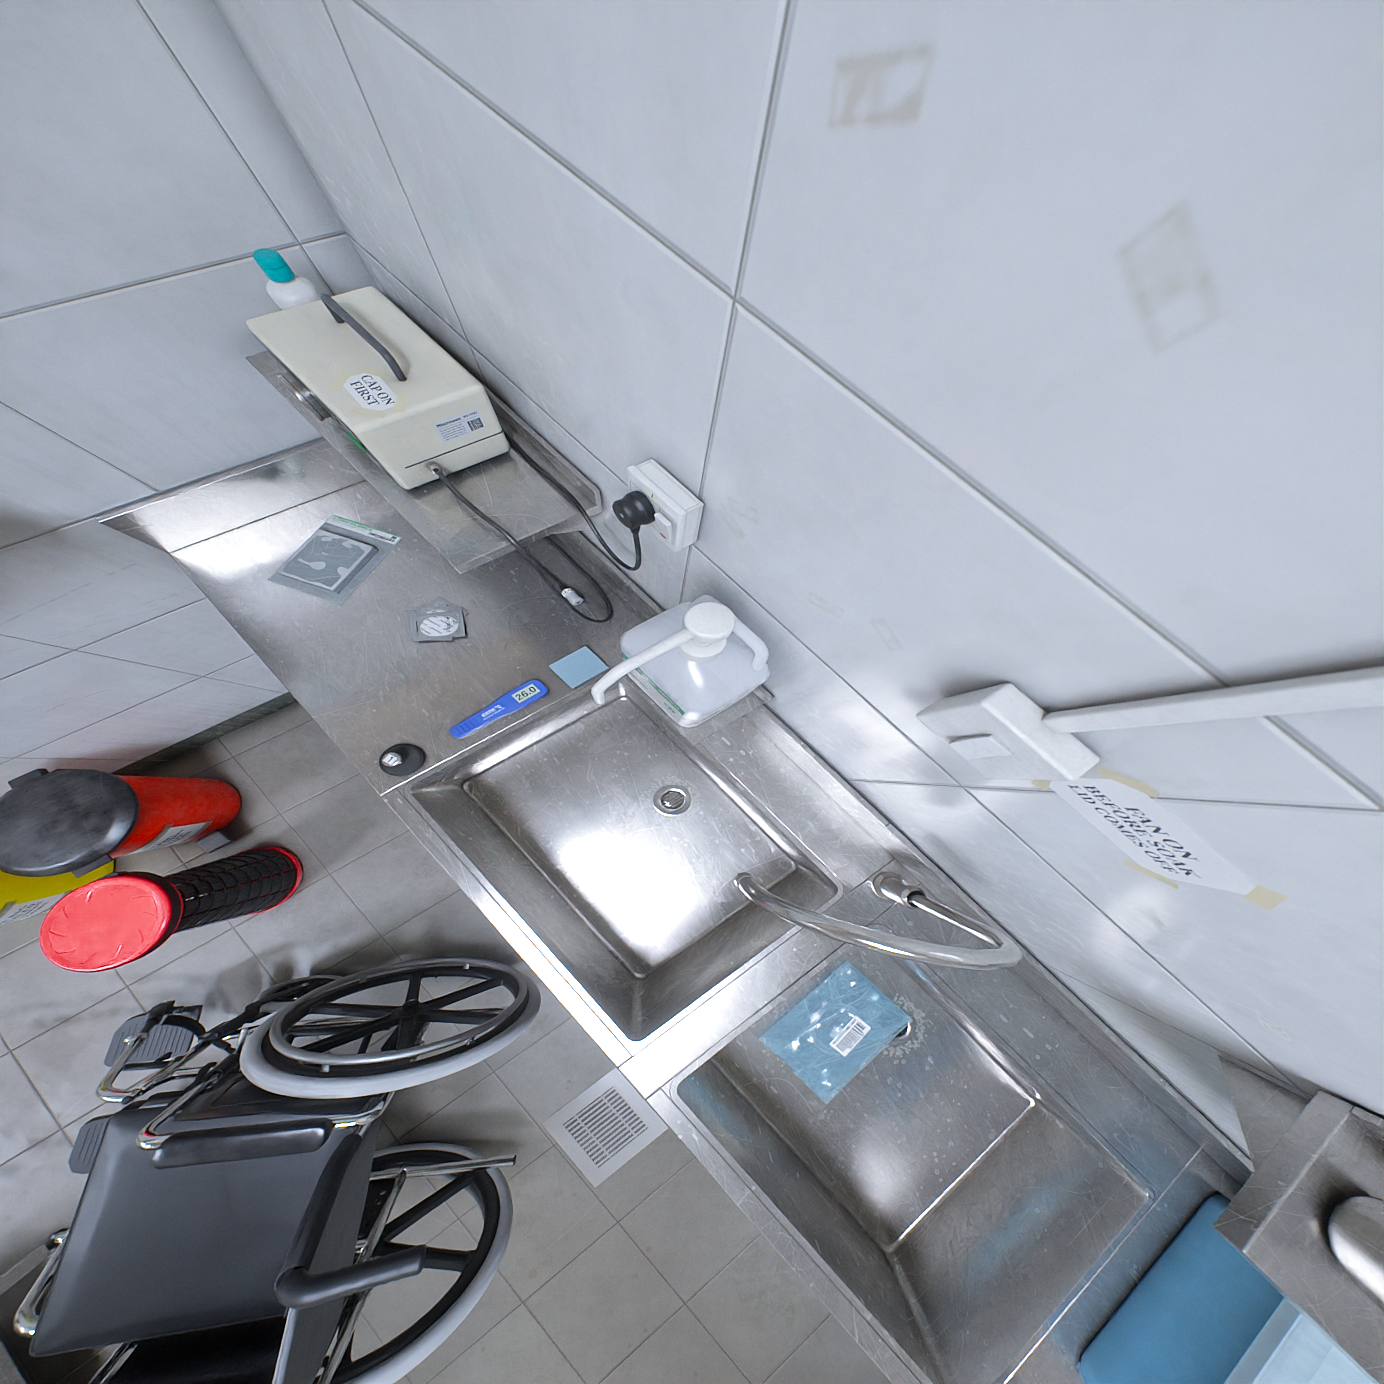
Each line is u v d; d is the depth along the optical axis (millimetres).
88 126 476
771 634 579
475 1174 1251
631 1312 1293
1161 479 185
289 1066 963
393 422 541
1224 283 140
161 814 1283
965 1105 957
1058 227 156
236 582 908
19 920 1414
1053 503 222
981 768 380
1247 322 142
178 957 1426
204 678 1308
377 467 657
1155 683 250
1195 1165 779
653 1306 1301
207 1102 914
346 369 547
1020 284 174
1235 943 358
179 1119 870
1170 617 220
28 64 433
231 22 458
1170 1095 701
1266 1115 449
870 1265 792
